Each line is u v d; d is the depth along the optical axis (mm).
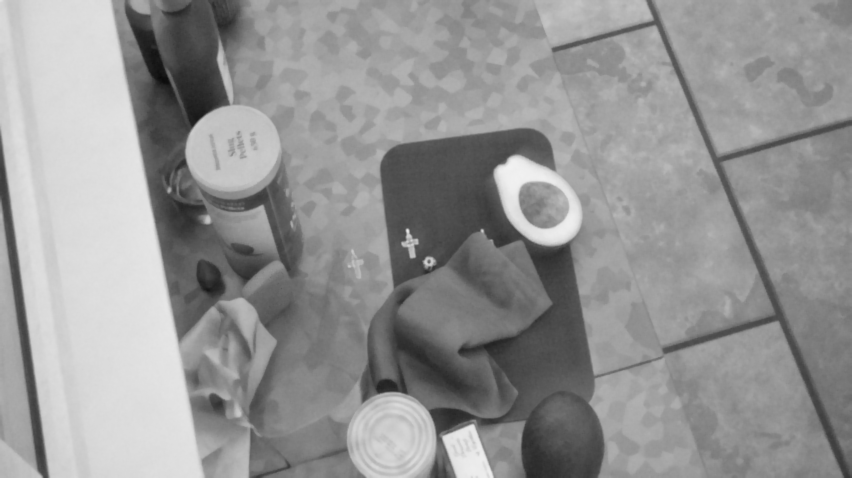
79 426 1011
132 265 1101
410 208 1265
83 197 1124
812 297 2159
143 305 1085
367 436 1066
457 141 1295
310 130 1310
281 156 1105
